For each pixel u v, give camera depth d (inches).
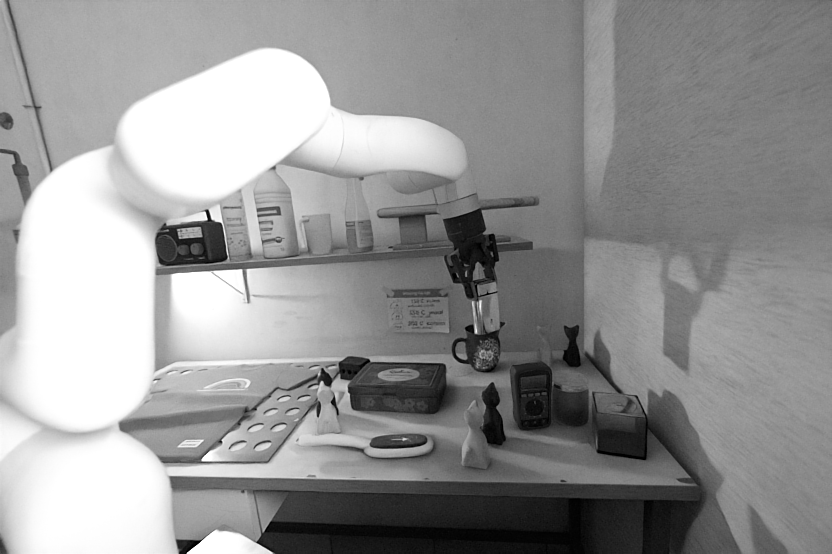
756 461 16.75
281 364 43.91
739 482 17.94
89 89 43.49
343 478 23.28
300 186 42.48
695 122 19.64
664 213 23.25
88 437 11.90
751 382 16.76
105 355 10.66
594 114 34.30
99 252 10.52
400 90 39.06
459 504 47.95
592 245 37.02
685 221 21.07
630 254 28.47
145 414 33.53
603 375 36.10
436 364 34.64
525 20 36.31
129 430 30.65
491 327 27.00
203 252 35.86
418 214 32.28
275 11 39.14
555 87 37.12
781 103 14.33
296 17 38.99
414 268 42.62
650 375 26.40
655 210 24.33
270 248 35.06
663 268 23.76
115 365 10.88
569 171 38.47
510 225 40.30
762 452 16.36
